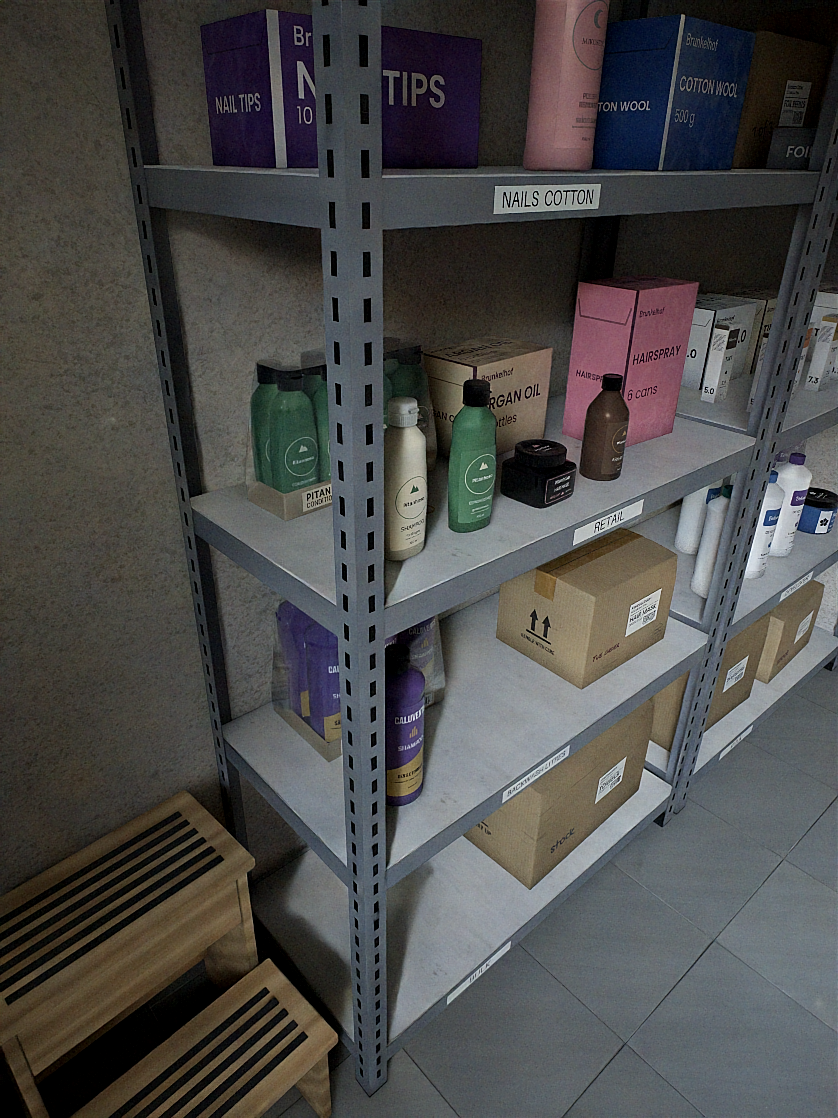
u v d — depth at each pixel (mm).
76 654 1078
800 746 2025
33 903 1051
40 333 893
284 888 1497
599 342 1232
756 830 1770
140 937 1010
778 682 2107
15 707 1046
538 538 985
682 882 1640
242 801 1396
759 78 1264
